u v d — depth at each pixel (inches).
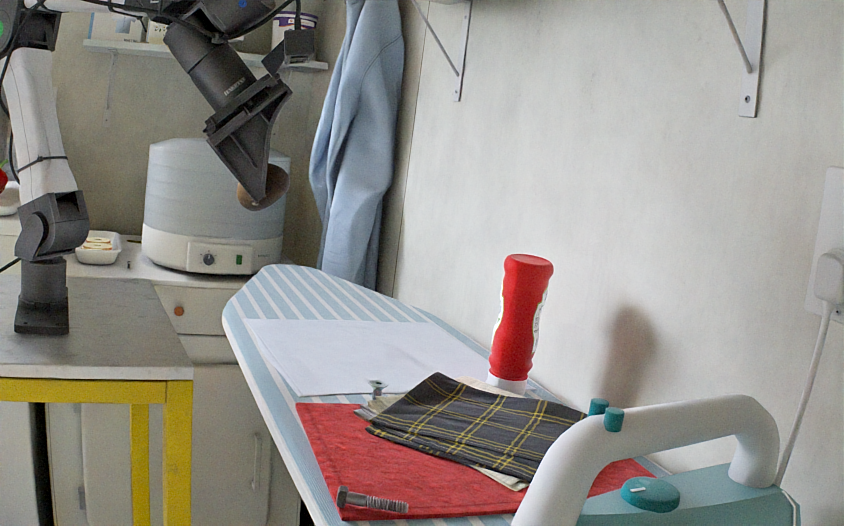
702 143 26.46
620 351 30.62
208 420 60.22
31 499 54.65
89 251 58.57
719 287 25.36
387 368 33.82
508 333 30.62
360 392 30.20
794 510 18.21
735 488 18.74
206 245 59.48
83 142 75.62
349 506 20.35
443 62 49.48
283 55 30.03
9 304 34.31
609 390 31.11
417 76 53.74
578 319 33.68
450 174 47.56
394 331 40.29
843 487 19.07
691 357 26.50
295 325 38.84
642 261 29.63
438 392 29.24
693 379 26.29
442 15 50.03
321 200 61.98
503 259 40.60
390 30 55.23
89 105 75.03
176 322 58.82
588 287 33.11
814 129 21.26
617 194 31.42
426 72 52.18
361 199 54.96
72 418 57.18
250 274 61.39
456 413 27.44
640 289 29.65
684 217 27.34
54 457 57.13
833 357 20.18
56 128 33.27
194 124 79.87
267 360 32.66
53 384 27.73
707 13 26.05
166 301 58.18
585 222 33.59
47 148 32.40
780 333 22.42
